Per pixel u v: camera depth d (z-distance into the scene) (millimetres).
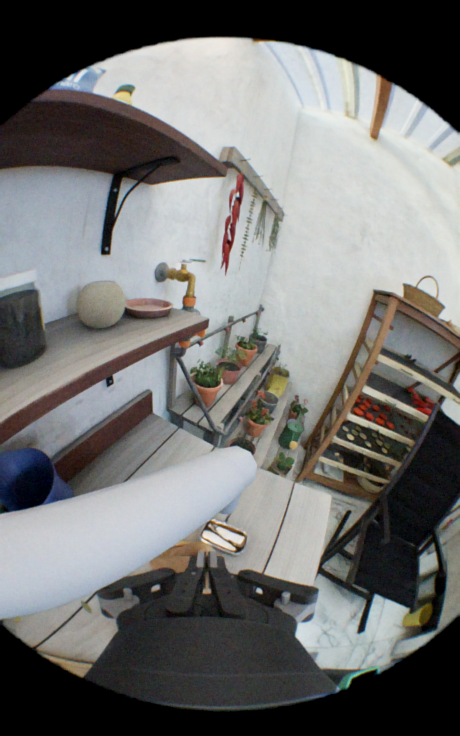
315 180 921
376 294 1049
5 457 199
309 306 1352
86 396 420
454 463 584
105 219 278
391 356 1045
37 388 144
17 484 207
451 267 692
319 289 1272
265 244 1131
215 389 752
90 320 254
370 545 625
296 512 449
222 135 367
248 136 456
